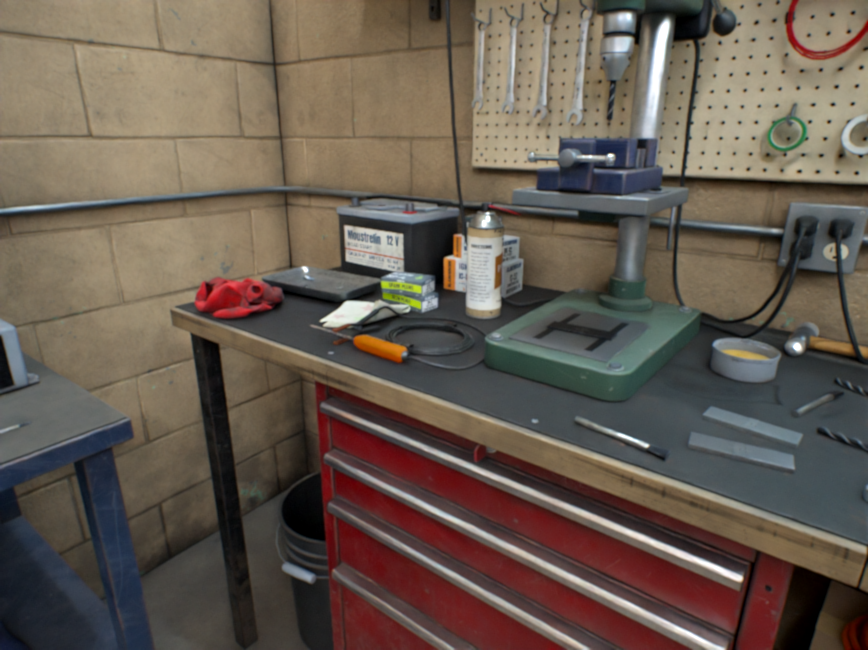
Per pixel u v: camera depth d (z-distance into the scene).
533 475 0.714
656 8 0.792
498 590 0.788
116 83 1.309
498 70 1.185
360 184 1.546
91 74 1.265
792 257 0.852
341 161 1.568
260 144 1.647
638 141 0.765
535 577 0.750
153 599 1.540
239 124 1.580
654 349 0.780
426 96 1.340
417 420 0.811
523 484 0.698
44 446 0.686
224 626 1.456
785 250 0.929
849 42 0.802
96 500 0.776
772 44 0.889
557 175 0.739
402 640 0.980
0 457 0.662
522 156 1.202
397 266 1.221
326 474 0.987
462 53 1.252
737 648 0.596
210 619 1.477
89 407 0.784
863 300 0.921
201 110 1.484
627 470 0.577
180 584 1.592
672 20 0.824
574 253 1.212
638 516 0.638
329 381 0.848
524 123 1.180
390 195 1.379
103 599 1.540
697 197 1.034
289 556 1.326
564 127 1.130
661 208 0.722
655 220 1.067
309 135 1.620
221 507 1.261
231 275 1.656
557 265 1.244
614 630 0.692
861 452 0.604
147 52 1.351
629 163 0.722
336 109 1.529
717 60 0.960
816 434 0.640
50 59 1.198
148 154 1.399
